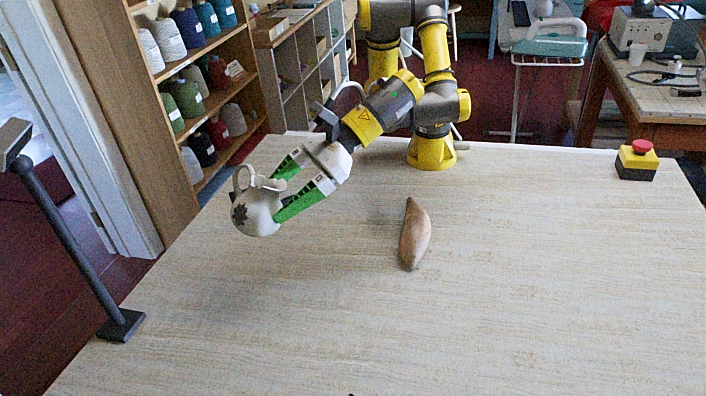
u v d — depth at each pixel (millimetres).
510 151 1128
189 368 680
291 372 661
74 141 1850
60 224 611
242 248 900
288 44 2777
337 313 746
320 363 670
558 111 3226
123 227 2130
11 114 4024
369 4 816
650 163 953
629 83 1641
